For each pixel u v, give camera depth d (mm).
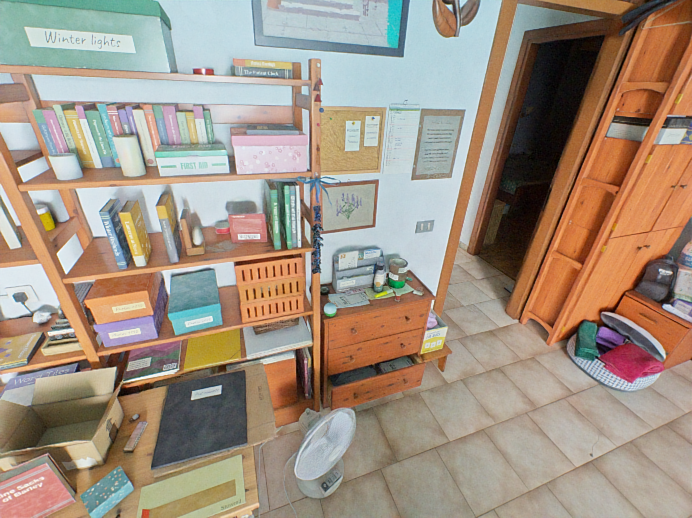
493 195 3351
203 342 1476
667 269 2146
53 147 992
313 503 1449
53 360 1125
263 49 1178
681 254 2229
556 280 2333
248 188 1399
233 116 1235
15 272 1242
